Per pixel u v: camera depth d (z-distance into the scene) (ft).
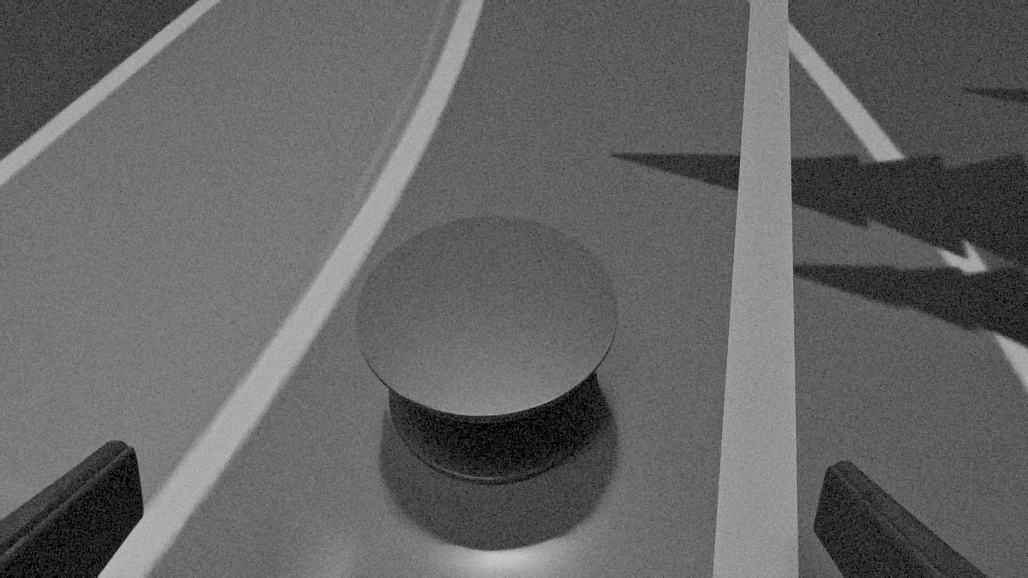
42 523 0.249
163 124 0.784
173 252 0.635
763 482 0.466
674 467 0.475
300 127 0.775
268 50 0.901
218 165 0.727
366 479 0.473
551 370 0.406
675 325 0.564
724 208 0.665
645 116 0.779
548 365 0.409
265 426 0.504
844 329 0.558
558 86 0.827
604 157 0.726
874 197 0.673
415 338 0.425
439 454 0.475
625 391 0.520
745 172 0.703
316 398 0.520
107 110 0.806
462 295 0.449
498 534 0.445
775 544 0.436
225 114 0.796
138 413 0.513
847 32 0.909
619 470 0.475
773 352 0.542
